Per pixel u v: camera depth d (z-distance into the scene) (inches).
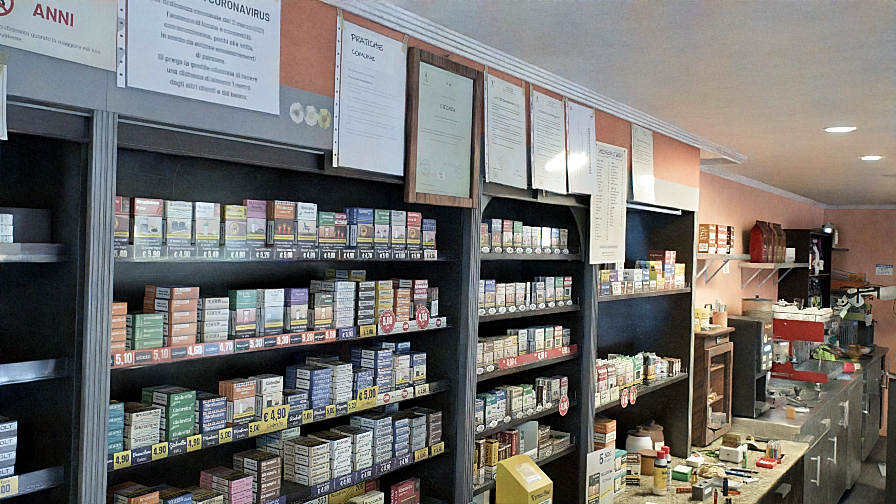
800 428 161.38
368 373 72.48
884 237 311.18
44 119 45.71
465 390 82.14
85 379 47.30
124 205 51.61
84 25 46.51
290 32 60.14
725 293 205.89
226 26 54.98
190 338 56.09
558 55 84.37
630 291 122.19
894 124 122.39
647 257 137.75
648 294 127.04
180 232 55.12
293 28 60.39
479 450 89.25
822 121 121.40
